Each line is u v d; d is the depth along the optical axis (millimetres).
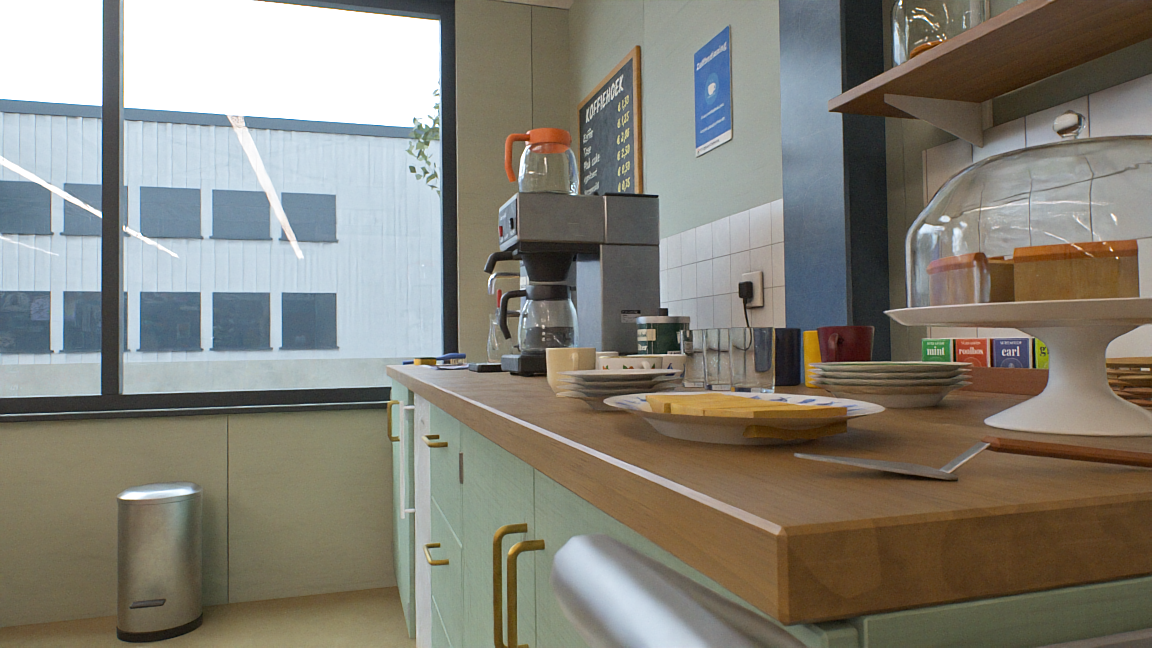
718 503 362
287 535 3012
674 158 2340
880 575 321
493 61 3313
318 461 3054
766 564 318
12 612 2734
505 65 3328
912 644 324
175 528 2618
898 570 323
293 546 3017
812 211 1381
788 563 308
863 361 1084
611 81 2826
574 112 3340
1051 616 347
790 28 1445
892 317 679
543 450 670
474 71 3287
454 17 3307
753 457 498
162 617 2585
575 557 212
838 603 314
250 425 2984
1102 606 356
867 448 532
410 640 2550
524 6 3362
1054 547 349
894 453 507
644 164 2572
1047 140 1089
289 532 3014
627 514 473
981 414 758
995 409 809
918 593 326
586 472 552
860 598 317
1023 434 597
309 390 3089
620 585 183
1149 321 552
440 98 3301
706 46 2119
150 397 2919
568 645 670
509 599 737
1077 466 446
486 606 1055
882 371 831
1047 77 1103
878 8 1436
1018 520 343
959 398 964
